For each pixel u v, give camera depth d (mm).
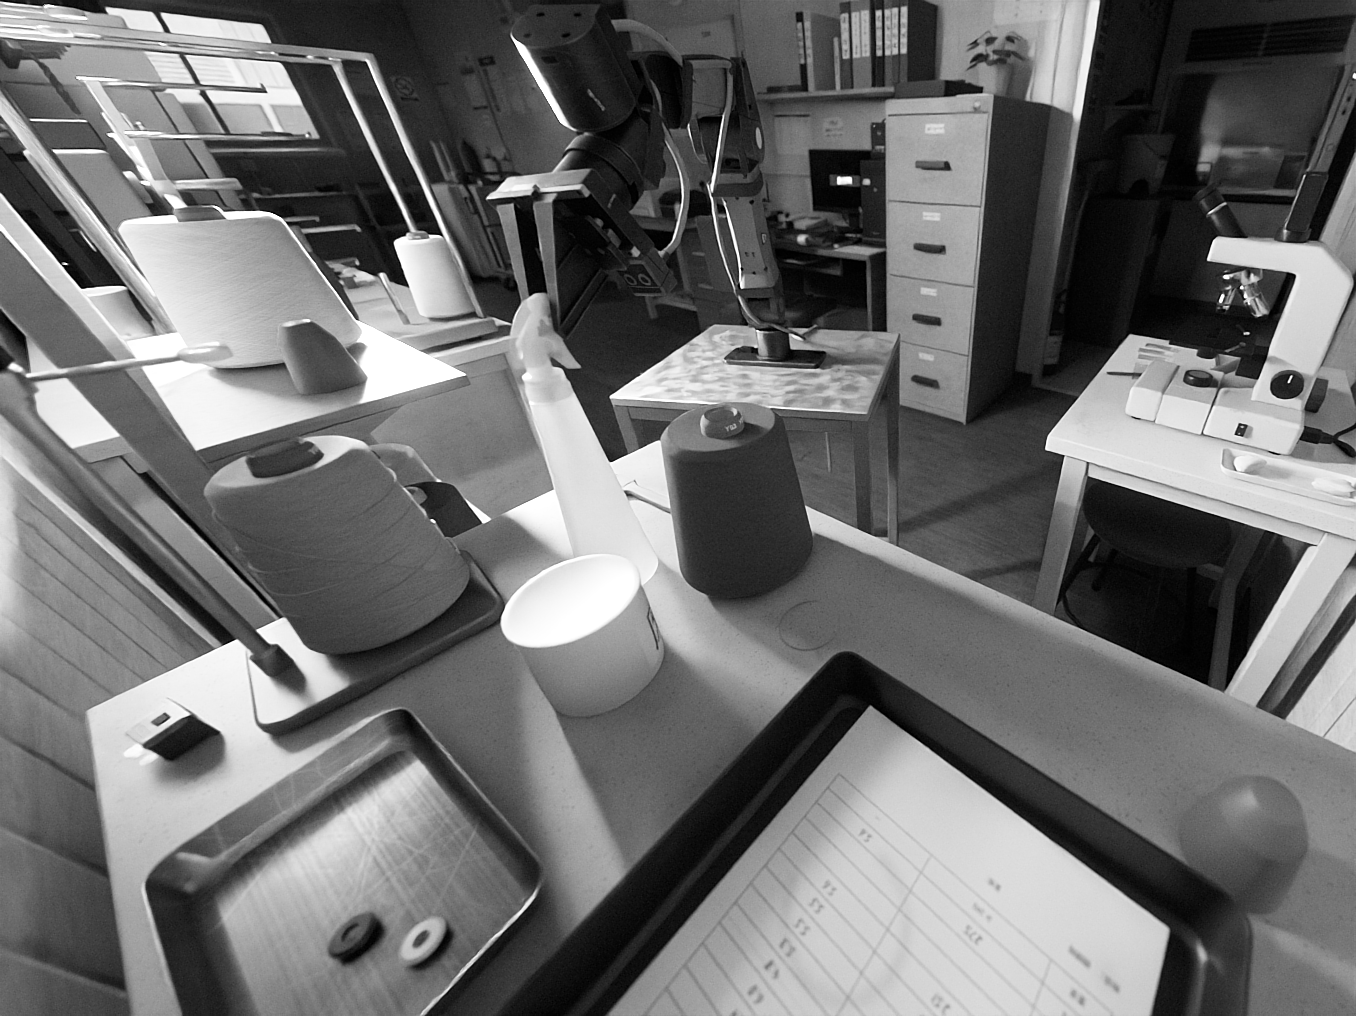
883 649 431
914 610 468
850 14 2286
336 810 325
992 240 2102
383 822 320
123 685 521
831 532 561
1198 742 364
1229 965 244
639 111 441
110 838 313
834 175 2712
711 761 353
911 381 2517
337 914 282
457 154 5272
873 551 535
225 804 329
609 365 3122
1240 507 755
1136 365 1120
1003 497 1957
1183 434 855
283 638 421
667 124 497
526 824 320
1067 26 2066
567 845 310
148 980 260
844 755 347
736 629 449
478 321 1085
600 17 380
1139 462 786
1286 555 1225
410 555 404
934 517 1851
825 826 311
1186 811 320
